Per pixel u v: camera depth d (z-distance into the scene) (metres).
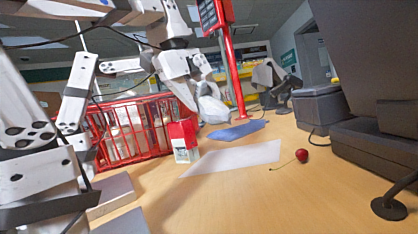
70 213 0.153
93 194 0.161
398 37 0.178
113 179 0.382
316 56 4.076
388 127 0.223
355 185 0.229
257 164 0.355
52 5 0.187
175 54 0.264
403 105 0.199
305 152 0.321
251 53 4.736
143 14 0.226
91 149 0.320
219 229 0.200
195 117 0.857
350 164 0.284
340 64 0.270
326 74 4.164
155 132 0.539
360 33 0.214
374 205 0.185
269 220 0.198
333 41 0.261
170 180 0.360
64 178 0.149
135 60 0.366
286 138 0.493
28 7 0.177
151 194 0.317
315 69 4.071
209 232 0.198
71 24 2.704
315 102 0.429
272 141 0.489
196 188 0.305
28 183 0.136
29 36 2.864
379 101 0.231
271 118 0.859
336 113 0.445
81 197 0.155
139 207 0.247
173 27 0.255
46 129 0.146
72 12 0.196
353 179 0.243
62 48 3.460
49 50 3.471
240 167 0.356
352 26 0.220
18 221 0.130
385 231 0.159
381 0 0.176
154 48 0.278
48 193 0.145
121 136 0.538
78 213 0.156
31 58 3.721
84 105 0.319
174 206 0.264
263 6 3.251
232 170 0.351
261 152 0.420
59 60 4.038
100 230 0.216
